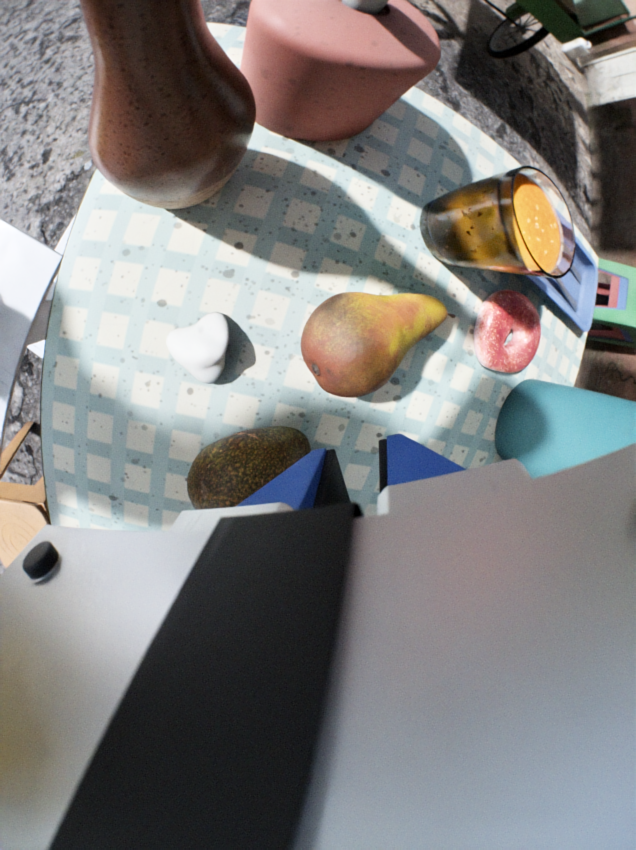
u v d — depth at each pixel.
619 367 1.004
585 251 0.248
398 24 0.058
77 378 0.201
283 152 0.179
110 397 0.214
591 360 1.185
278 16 0.054
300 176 0.190
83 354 0.196
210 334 0.203
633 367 0.917
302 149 0.181
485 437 0.323
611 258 0.981
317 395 0.257
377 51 0.072
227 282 0.210
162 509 0.258
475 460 0.330
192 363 0.203
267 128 0.165
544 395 0.268
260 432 0.218
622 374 0.985
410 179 0.207
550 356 0.313
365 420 0.275
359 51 0.072
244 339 0.227
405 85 0.099
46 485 0.219
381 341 0.181
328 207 0.205
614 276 0.766
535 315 0.253
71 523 0.238
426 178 0.208
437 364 0.274
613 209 0.873
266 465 0.196
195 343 0.199
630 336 0.802
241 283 0.212
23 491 0.515
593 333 1.114
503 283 0.262
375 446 0.287
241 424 0.249
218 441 0.211
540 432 0.254
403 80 0.092
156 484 0.248
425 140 0.192
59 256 0.244
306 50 0.072
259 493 0.060
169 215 0.179
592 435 0.196
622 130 0.539
